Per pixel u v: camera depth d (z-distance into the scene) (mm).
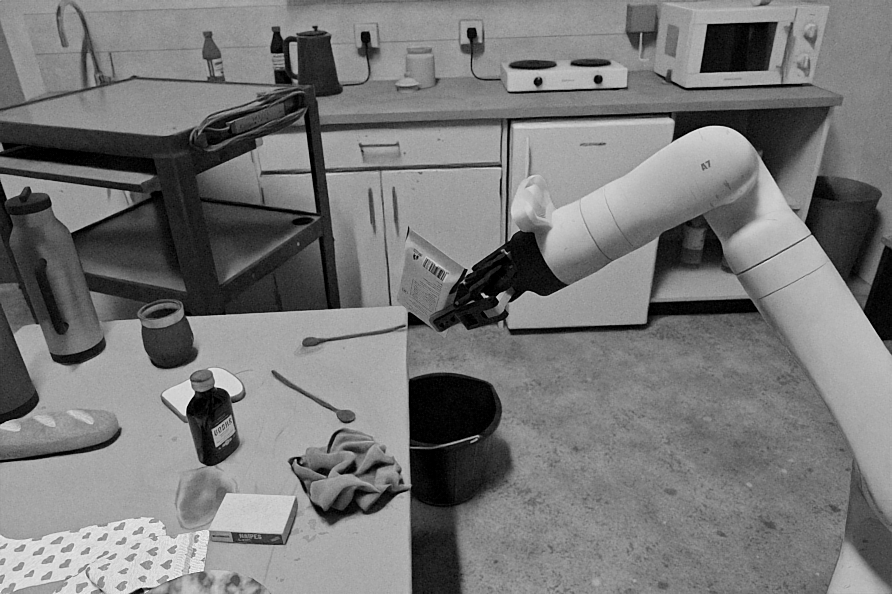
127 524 840
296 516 846
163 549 801
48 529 839
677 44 2378
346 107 2269
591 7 2594
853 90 2784
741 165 536
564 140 2209
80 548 808
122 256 1766
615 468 1931
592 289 2485
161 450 967
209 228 1924
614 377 2332
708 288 2654
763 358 2409
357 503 842
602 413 2157
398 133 2242
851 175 2965
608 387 2281
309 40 2368
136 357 1192
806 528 1716
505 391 2279
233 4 2566
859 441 519
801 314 537
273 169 2291
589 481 1888
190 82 1929
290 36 2438
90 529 834
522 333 2613
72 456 961
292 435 988
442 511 1805
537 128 2188
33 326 1304
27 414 1053
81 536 825
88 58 2638
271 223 1944
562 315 2536
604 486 1869
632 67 2707
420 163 2294
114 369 1159
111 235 1901
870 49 2706
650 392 2249
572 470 1929
